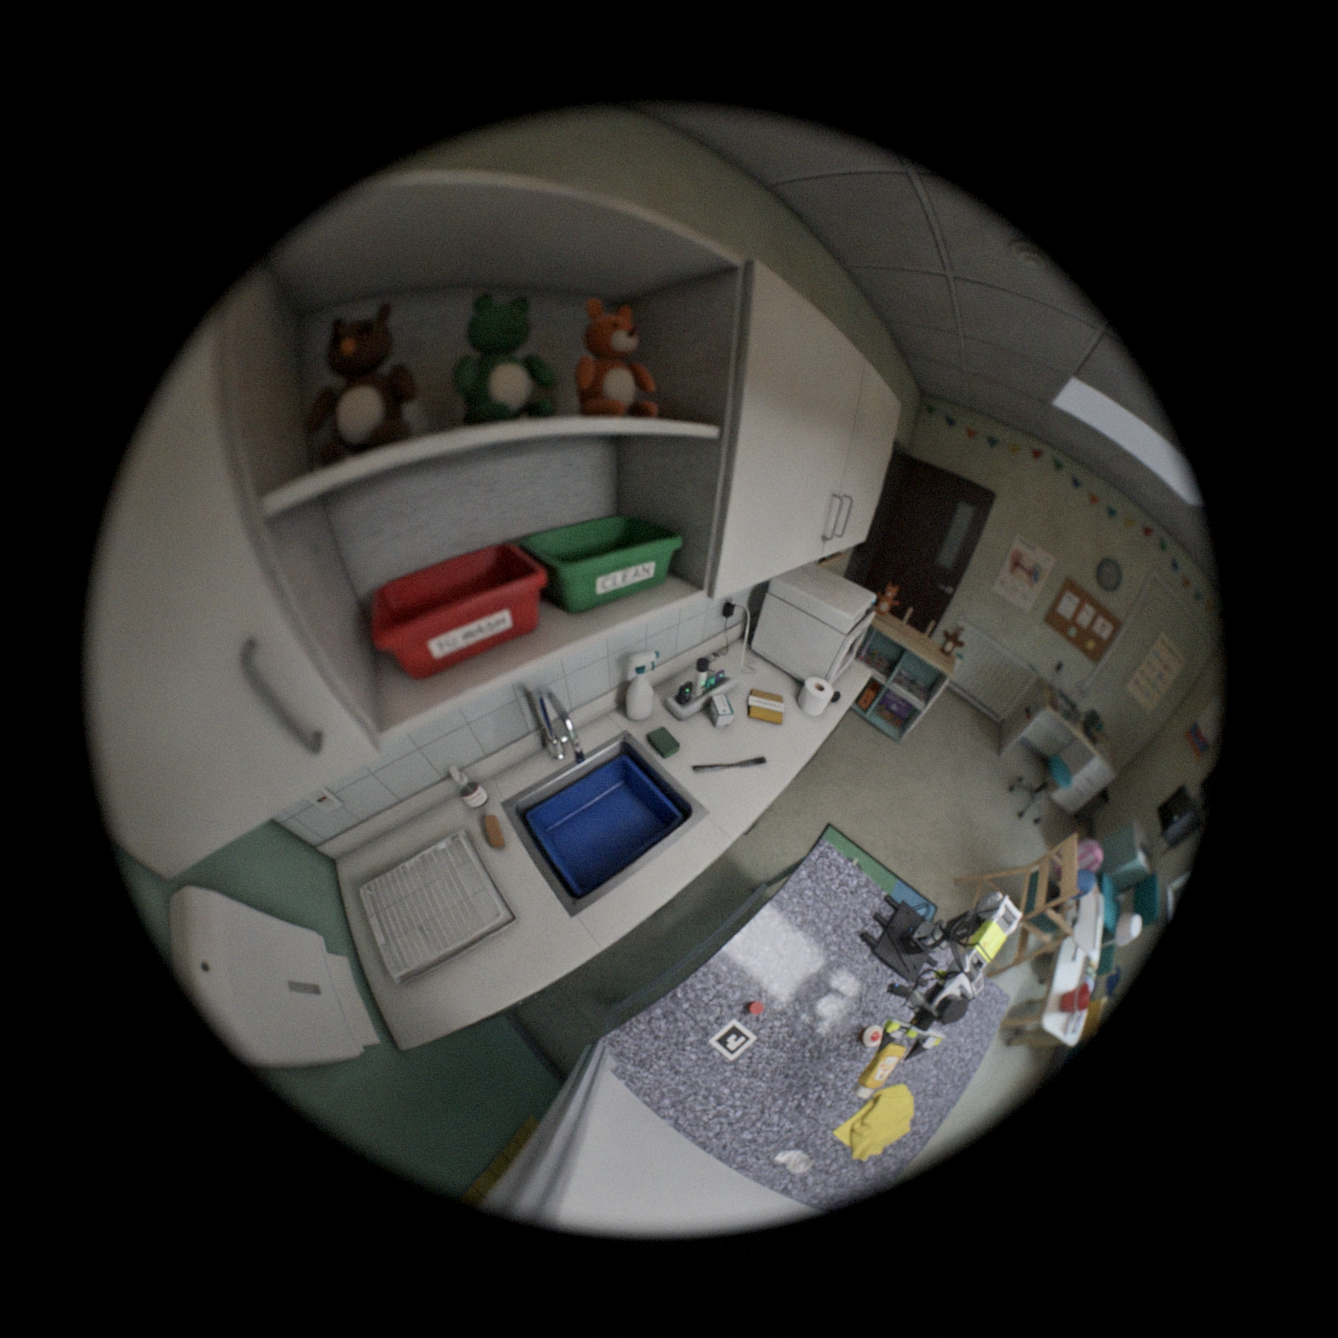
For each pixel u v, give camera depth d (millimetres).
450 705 368
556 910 620
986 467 1528
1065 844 563
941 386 1289
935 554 2191
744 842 1600
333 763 255
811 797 1807
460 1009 382
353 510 339
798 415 455
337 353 118
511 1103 314
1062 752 1545
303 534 213
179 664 79
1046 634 1584
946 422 1609
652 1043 448
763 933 680
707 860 742
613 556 472
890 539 2496
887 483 2288
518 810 841
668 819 947
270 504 126
